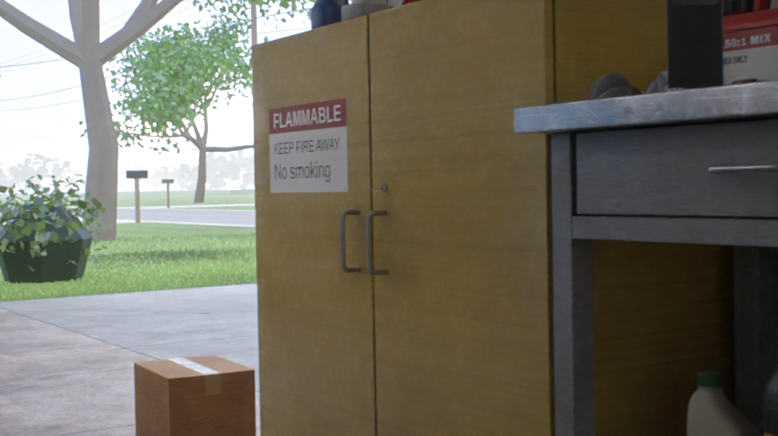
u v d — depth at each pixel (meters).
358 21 2.287
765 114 1.338
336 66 2.367
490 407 1.956
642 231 1.569
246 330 5.902
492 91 1.923
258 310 2.721
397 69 2.170
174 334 5.795
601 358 1.882
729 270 2.060
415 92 2.121
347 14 2.451
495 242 1.929
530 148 1.843
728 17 1.799
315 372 2.488
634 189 1.579
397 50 2.168
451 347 2.049
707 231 1.471
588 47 1.856
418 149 2.118
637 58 1.920
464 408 2.021
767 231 1.390
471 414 2.004
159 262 11.411
